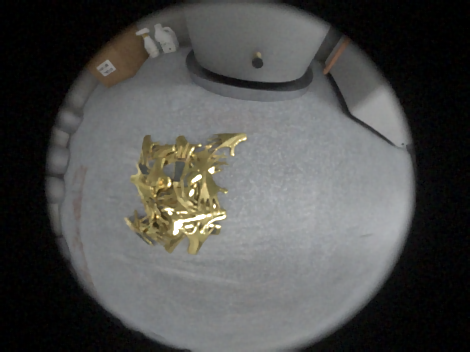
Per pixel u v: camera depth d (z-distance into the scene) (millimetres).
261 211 326
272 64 247
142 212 324
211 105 371
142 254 304
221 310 276
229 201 330
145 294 277
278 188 334
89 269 270
